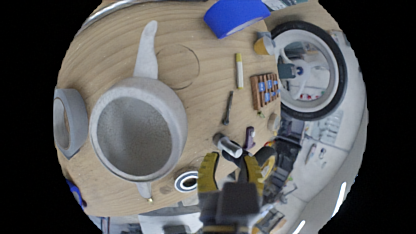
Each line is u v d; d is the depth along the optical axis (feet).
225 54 0.585
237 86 0.678
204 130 0.624
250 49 0.690
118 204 0.339
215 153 0.458
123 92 0.180
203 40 0.489
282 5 0.283
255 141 0.968
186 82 0.506
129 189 0.410
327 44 0.374
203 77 0.548
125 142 0.364
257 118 0.896
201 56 0.511
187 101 0.532
